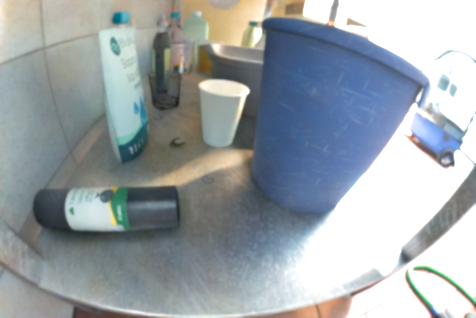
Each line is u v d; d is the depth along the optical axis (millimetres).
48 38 172
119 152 275
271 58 188
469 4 1022
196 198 262
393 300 292
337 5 1003
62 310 189
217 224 233
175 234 213
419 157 972
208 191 275
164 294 156
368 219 262
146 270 172
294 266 197
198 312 147
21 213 157
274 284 178
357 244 224
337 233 238
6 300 90
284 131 205
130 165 293
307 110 172
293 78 168
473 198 107
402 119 152
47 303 160
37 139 197
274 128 218
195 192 270
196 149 351
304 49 145
